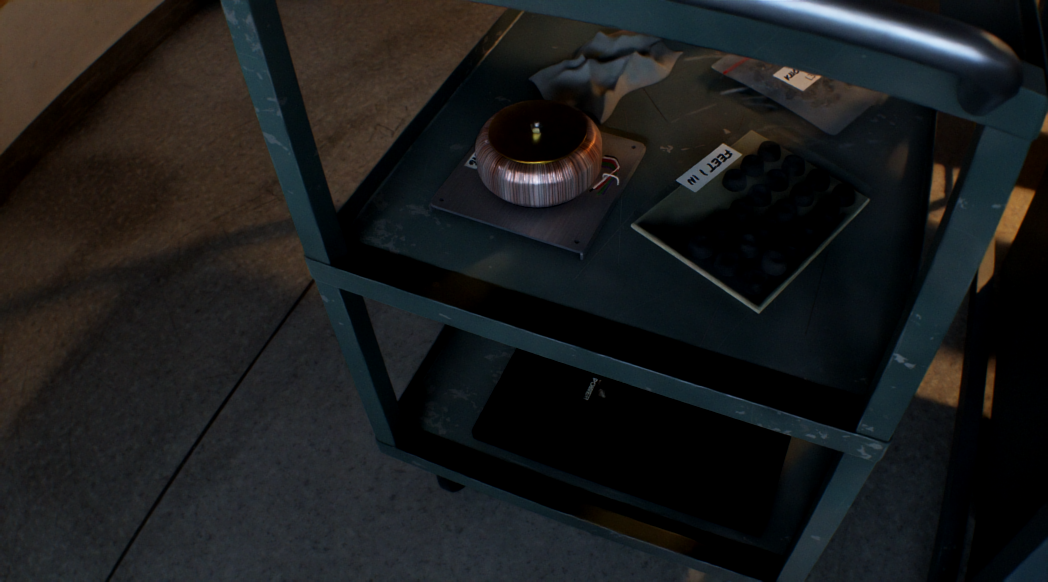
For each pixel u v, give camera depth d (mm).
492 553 1089
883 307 698
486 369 1065
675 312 705
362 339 817
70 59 1694
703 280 726
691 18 400
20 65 1545
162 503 1143
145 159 1662
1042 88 344
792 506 921
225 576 1070
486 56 959
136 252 1483
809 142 841
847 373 657
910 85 373
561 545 1093
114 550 1090
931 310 475
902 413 555
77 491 1153
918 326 489
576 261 747
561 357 674
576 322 703
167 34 1980
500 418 994
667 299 715
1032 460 764
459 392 1044
